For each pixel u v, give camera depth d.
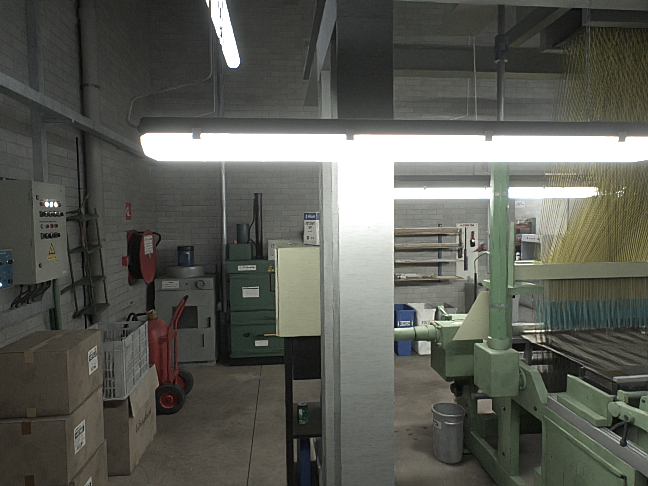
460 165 6.217
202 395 4.569
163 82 5.745
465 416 3.404
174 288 5.338
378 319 1.580
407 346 5.782
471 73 3.406
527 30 3.120
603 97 2.861
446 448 3.232
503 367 2.483
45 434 2.395
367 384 1.589
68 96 3.455
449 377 3.276
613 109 2.909
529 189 3.339
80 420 2.579
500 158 1.337
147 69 5.587
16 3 2.782
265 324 5.422
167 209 5.836
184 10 5.724
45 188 2.714
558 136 1.302
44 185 2.703
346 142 1.241
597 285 3.031
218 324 5.780
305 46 3.297
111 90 4.038
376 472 1.610
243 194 5.927
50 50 3.192
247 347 5.415
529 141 1.294
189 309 5.899
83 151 3.705
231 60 3.318
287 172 5.972
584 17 2.670
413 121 1.273
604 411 2.022
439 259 6.082
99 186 3.700
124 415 3.121
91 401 2.726
